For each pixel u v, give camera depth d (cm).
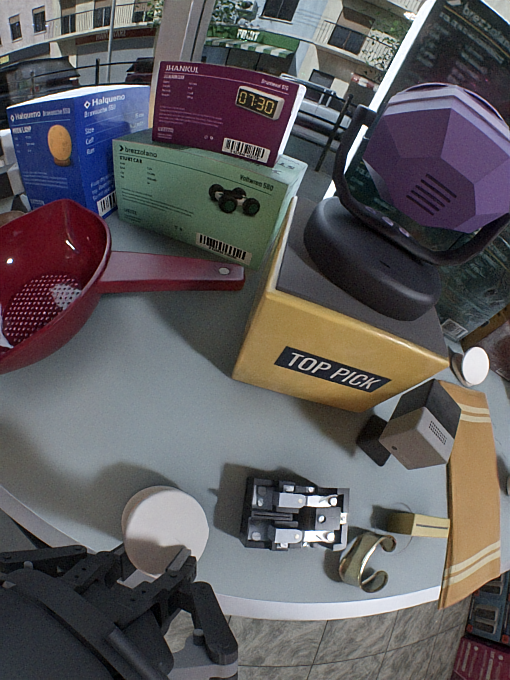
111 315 24.2
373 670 31.0
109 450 17.6
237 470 20.3
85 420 18.0
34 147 17.3
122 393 20.6
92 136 19.7
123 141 21.6
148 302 26.6
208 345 26.1
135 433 19.2
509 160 6.2
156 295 27.4
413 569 17.7
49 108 13.2
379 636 41.0
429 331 16.6
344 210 17.2
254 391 24.9
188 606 7.7
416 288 14.1
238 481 19.8
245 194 25.4
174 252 32.0
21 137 15.4
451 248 27.7
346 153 12.9
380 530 20.0
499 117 6.1
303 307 14.2
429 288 14.9
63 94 15.2
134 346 23.4
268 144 22.5
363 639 40.3
